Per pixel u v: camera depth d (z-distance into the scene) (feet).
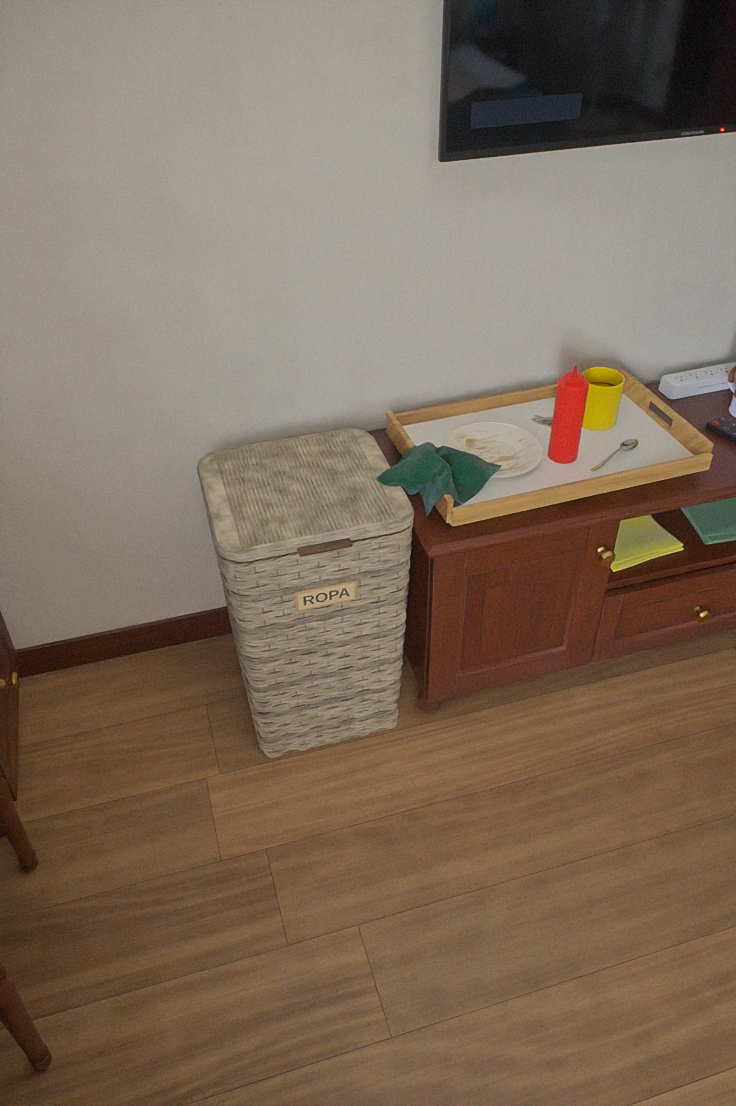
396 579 5.053
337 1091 4.269
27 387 5.113
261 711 5.504
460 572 5.141
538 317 5.823
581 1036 4.447
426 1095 4.249
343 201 4.977
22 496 5.538
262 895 5.063
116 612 6.328
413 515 4.870
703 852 5.235
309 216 4.974
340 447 5.370
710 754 5.787
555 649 5.880
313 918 4.951
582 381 5.063
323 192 4.914
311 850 5.283
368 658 5.442
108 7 4.103
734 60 4.922
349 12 4.403
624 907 4.975
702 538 6.022
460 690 5.829
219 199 4.776
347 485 5.054
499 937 4.851
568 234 5.512
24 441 5.314
